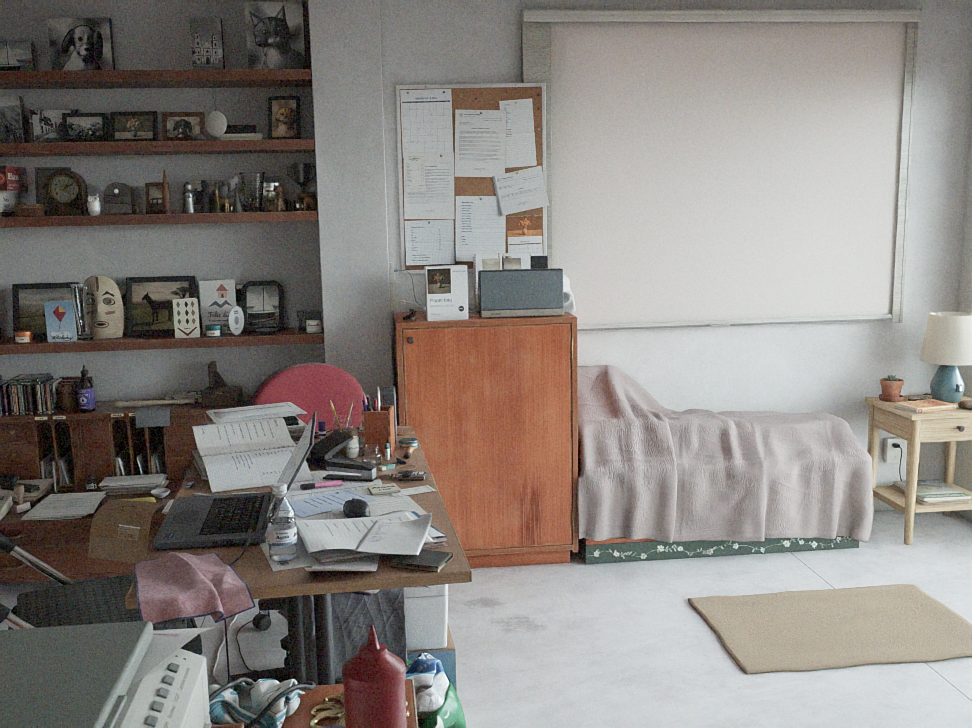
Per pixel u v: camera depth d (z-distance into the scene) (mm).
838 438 4230
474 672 3193
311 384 3534
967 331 4279
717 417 4274
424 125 4185
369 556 2156
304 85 4142
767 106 4333
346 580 2029
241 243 4277
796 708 2928
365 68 3954
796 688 3046
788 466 4116
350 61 3944
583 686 3086
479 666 3233
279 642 3442
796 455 4166
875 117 4396
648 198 4342
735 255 4429
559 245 4333
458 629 3517
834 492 4151
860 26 4320
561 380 3985
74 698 993
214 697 1460
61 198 4000
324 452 2872
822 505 4169
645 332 4473
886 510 4739
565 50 4196
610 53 4219
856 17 4272
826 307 4518
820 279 4493
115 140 4001
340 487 2691
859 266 4503
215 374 4254
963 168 4512
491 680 3137
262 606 3536
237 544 2248
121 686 1028
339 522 2310
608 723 2865
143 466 4167
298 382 3502
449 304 3922
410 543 2171
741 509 4100
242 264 4292
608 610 3653
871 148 4417
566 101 4232
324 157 3994
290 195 4266
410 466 2897
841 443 4209
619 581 3928
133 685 1081
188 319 4075
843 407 4641
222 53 4035
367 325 4127
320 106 3959
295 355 4383
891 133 4416
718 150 4341
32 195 4148
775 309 4492
